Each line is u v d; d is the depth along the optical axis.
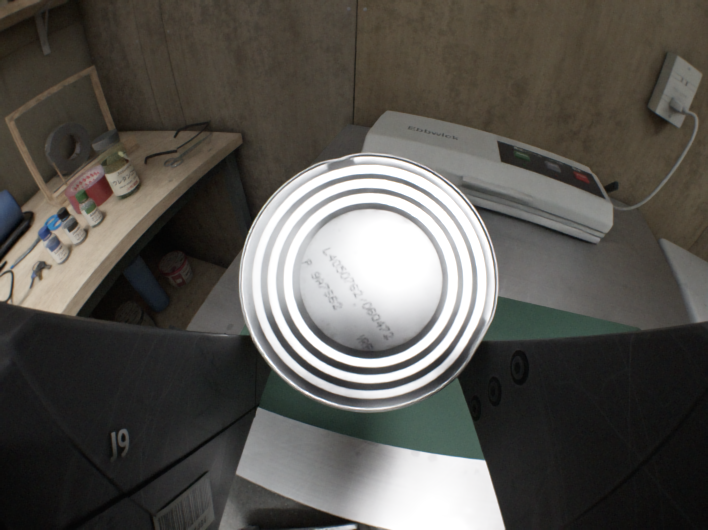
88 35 0.475
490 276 0.082
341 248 0.082
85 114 0.622
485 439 0.070
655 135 0.336
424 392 0.079
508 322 0.273
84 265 0.366
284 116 0.598
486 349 0.078
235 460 0.065
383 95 0.504
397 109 0.518
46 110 0.477
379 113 0.535
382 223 0.083
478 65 0.405
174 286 1.061
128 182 0.464
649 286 0.311
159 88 0.603
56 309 0.308
